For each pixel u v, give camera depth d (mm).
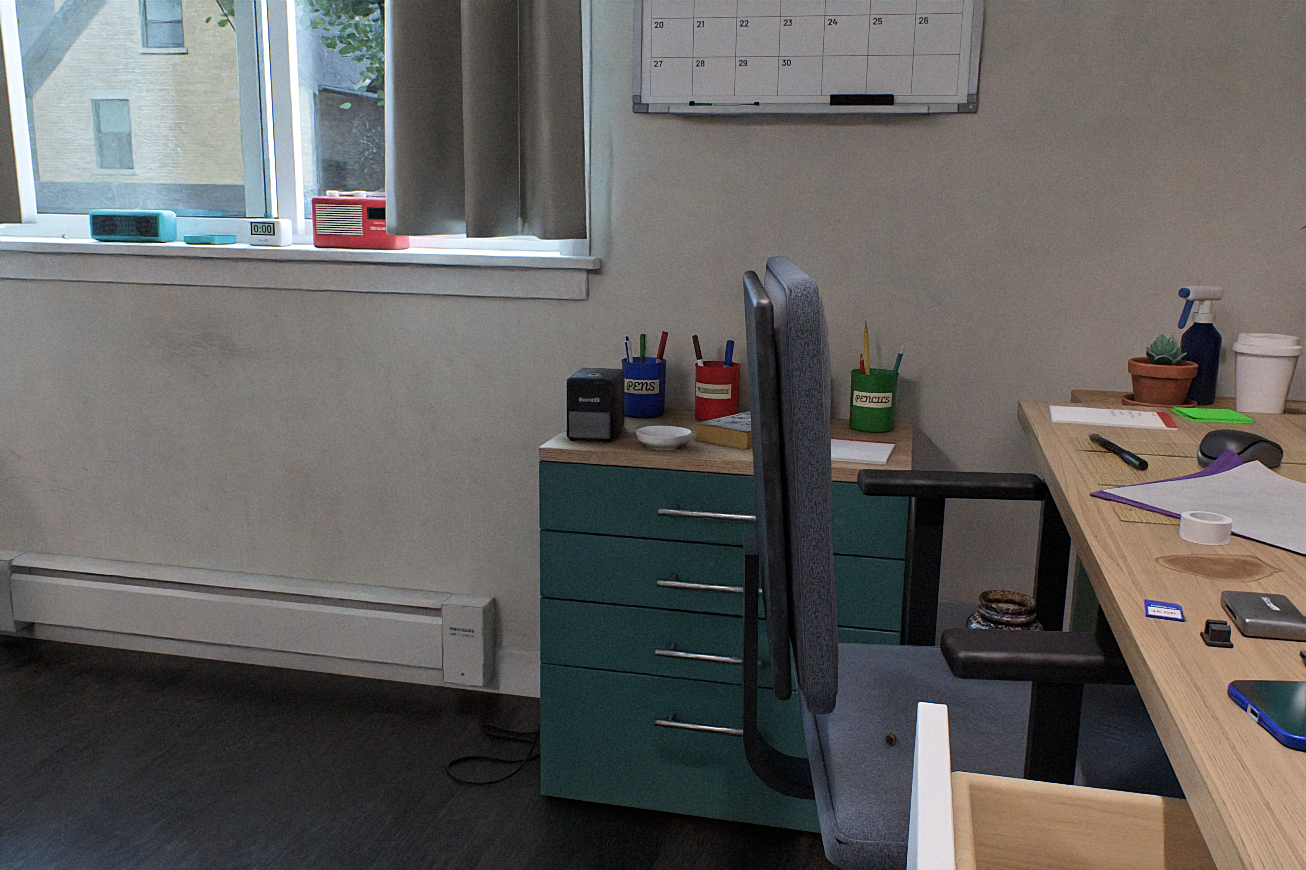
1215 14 1820
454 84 2084
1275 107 1827
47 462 2498
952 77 1917
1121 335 1947
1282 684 644
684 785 1860
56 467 2495
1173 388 1680
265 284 2279
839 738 1168
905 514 1689
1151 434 1375
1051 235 1941
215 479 2410
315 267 2247
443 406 2258
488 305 2195
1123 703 1244
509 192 2076
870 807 1034
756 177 2032
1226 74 1833
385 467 2314
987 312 1989
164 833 1816
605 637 1839
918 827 575
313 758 2063
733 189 2046
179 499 2440
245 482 2395
